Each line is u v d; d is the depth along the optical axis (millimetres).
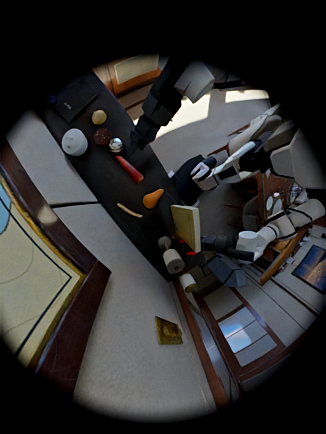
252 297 1423
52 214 114
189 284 406
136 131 176
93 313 99
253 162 285
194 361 240
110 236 330
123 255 342
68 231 135
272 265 869
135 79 371
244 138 455
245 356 740
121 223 457
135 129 171
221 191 1251
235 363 739
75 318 75
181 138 875
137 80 388
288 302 841
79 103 162
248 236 235
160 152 942
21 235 65
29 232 77
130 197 410
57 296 79
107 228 340
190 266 659
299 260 1057
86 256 149
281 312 838
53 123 177
